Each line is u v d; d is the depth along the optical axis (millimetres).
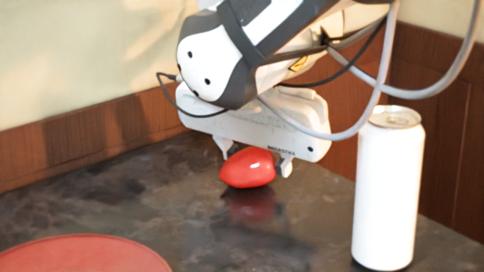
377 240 799
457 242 872
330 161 1403
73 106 1020
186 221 916
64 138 1017
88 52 1009
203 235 888
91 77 1024
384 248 801
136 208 945
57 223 914
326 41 750
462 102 1322
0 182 976
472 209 1370
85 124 1031
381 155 760
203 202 957
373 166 769
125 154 1081
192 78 731
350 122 1404
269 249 861
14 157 978
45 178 1020
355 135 1426
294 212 934
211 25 693
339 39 743
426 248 861
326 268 827
